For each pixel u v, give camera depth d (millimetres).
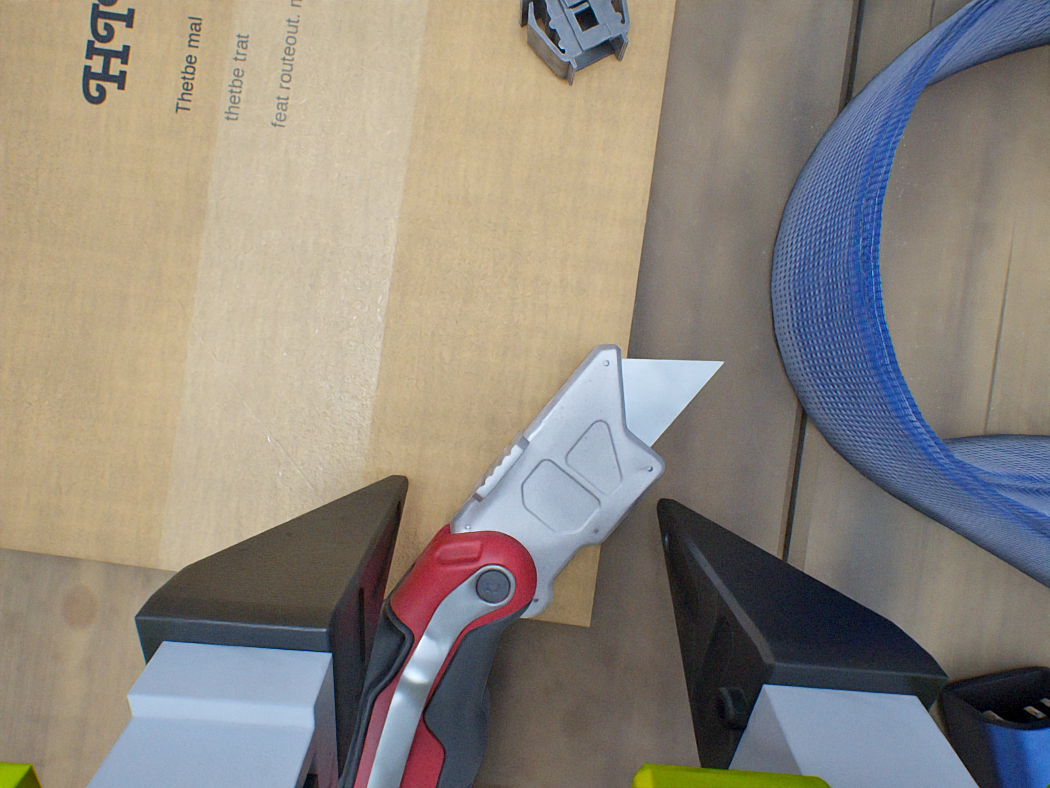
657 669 150
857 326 115
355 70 144
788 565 111
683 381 127
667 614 150
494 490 127
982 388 150
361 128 144
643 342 150
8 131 144
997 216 150
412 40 145
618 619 150
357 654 100
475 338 145
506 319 145
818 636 87
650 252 150
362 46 144
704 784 63
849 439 137
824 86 150
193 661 76
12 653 149
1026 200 150
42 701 149
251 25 144
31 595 149
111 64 144
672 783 63
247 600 81
